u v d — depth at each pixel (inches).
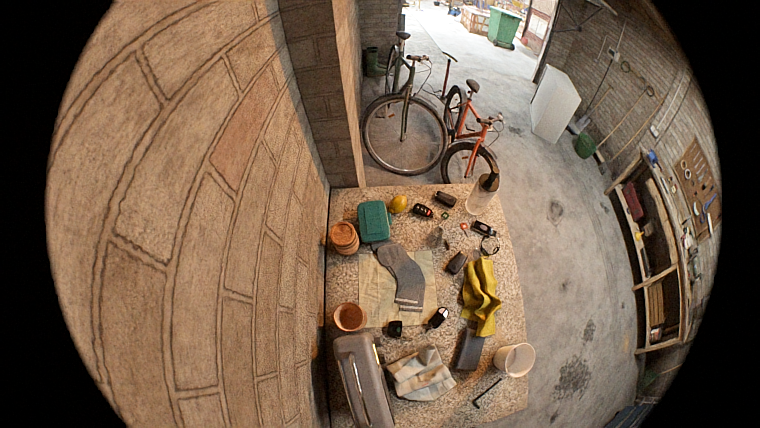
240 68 8.24
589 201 70.08
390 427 11.80
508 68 127.66
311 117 20.43
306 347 15.75
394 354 20.20
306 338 16.21
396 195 29.85
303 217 19.33
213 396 4.27
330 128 21.94
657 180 34.72
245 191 10.07
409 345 20.67
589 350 40.20
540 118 81.35
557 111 72.72
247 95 9.47
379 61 114.89
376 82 107.14
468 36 162.83
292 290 15.20
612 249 58.00
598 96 76.43
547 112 76.36
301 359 14.12
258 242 11.16
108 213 2.18
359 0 79.28
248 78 9.22
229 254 8.30
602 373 32.73
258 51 9.55
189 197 5.92
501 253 25.49
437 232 23.81
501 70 123.95
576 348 42.16
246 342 8.05
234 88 8.15
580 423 22.97
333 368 19.28
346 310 22.19
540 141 86.79
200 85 5.68
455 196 29.69
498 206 28.84
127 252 2.81
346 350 15.48
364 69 115.83
